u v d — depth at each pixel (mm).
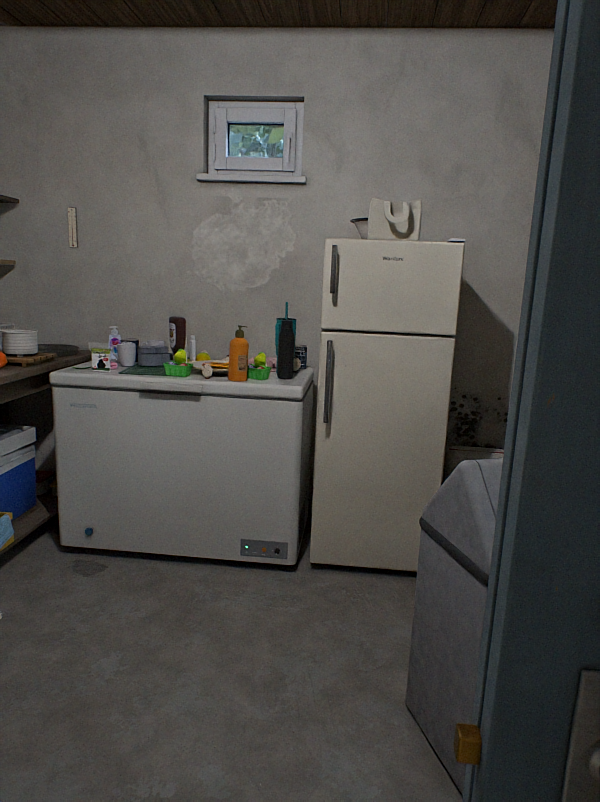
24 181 2998
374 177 2826
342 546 2538
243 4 2519
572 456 277
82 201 2990
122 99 2866
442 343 2313
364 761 1564
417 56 2697
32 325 3157
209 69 2798
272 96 2800
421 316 2299
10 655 1933
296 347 2789
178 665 1919
